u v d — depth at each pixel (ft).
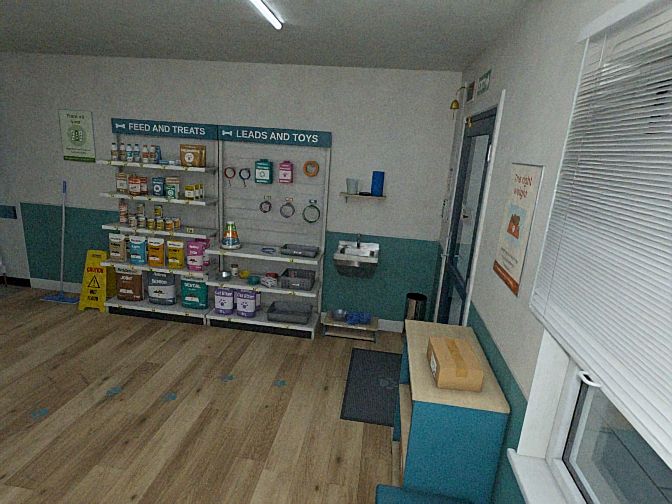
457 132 10.872
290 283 12.063
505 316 5.503
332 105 11.716
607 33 3.233
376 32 7.819
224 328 12.642
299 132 11.758
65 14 8.030
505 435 5.057
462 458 5.144
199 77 12.053
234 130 12.013
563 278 3.558
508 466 4.855
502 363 5.433
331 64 11.196
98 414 8.443
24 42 11.031
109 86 12.512
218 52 10.626
